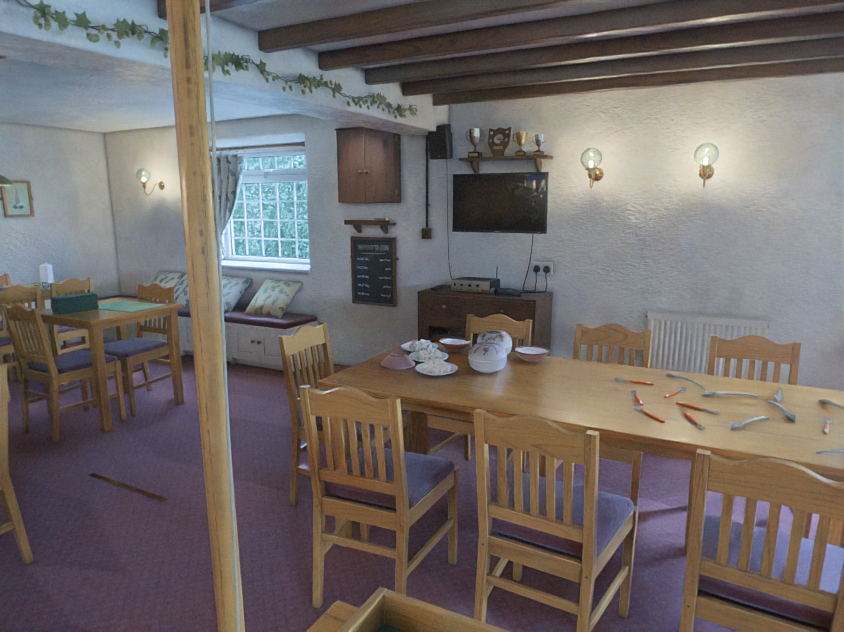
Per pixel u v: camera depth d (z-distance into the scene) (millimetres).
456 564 2370
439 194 4568
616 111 3864
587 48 2810
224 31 2460
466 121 4358
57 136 5835
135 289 6476
